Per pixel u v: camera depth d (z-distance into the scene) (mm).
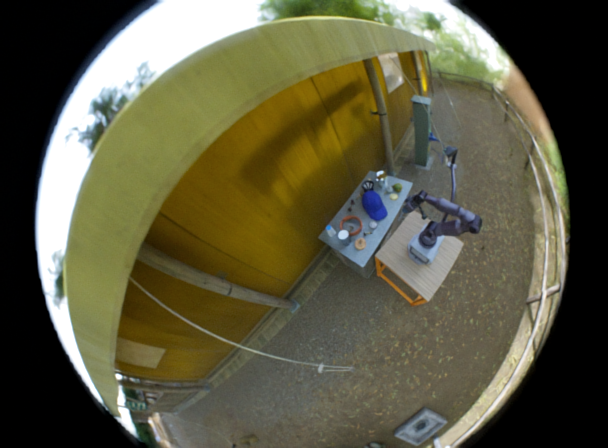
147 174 275
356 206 1288
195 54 185
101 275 215
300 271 1911
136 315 675
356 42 426
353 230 1185
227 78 301
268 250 1416
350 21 319
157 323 842
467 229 427
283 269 1673
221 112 351
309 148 1220
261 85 381
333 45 389
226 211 999
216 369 1673
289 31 275
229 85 319
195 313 1112
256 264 1389
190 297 1031
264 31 239
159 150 277
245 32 213
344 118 1299
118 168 201
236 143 843
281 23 236
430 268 836
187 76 219
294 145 1119
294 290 1948
